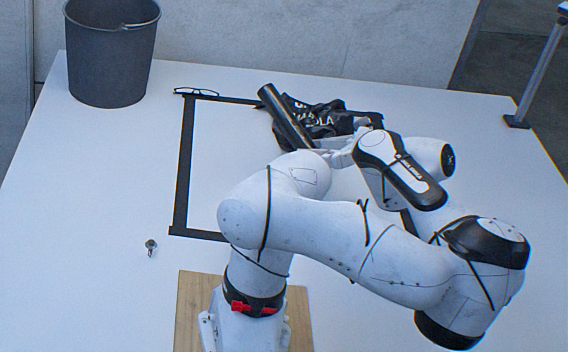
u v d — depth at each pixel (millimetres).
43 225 1673
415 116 2100
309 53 2388
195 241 1636
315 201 1120
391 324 1439
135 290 1507
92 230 1662
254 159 1906
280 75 2292
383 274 1044
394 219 1711
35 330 1414
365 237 1066
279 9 2311
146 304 1475
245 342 1285
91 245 1619
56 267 1560
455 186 1822
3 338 1396
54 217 1698
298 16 2316
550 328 1436
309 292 1509
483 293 1028
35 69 2568
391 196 1408
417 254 1030
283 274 1265
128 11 2178
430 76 2377
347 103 2155
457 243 1033
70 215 1705
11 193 1770
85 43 1987
